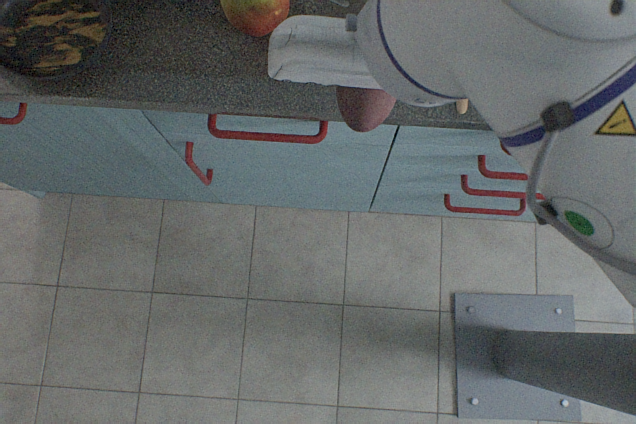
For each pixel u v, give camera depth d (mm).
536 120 257
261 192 1486
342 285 1712
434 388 1647
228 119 960
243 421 1629
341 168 1211
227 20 886
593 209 269
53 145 1182
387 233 1745
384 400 1641
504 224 1750
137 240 1743
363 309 1696
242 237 1744
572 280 1713
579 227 288
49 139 1142
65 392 1648
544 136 248
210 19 886
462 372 1645
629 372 902
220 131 921
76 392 1647
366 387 1648
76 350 1673
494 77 255
